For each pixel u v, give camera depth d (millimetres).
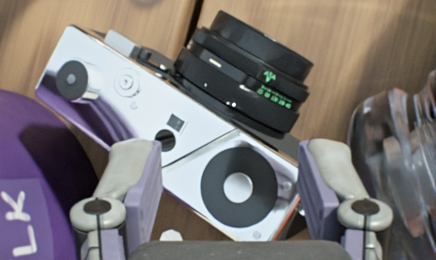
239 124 209
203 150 204
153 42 289
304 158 155
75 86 217
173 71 229
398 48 249
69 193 267
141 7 292
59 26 309
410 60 247
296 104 224
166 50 287
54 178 260
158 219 287
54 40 310
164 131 208
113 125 216
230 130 201
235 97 211
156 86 210
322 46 260
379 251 117
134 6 293
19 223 224
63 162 274
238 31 215
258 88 212
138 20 292
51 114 303
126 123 214
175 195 207
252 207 198
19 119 265
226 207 201
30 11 316
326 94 259
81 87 216
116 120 216
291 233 224
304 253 57
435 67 243
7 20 322
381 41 251
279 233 197
